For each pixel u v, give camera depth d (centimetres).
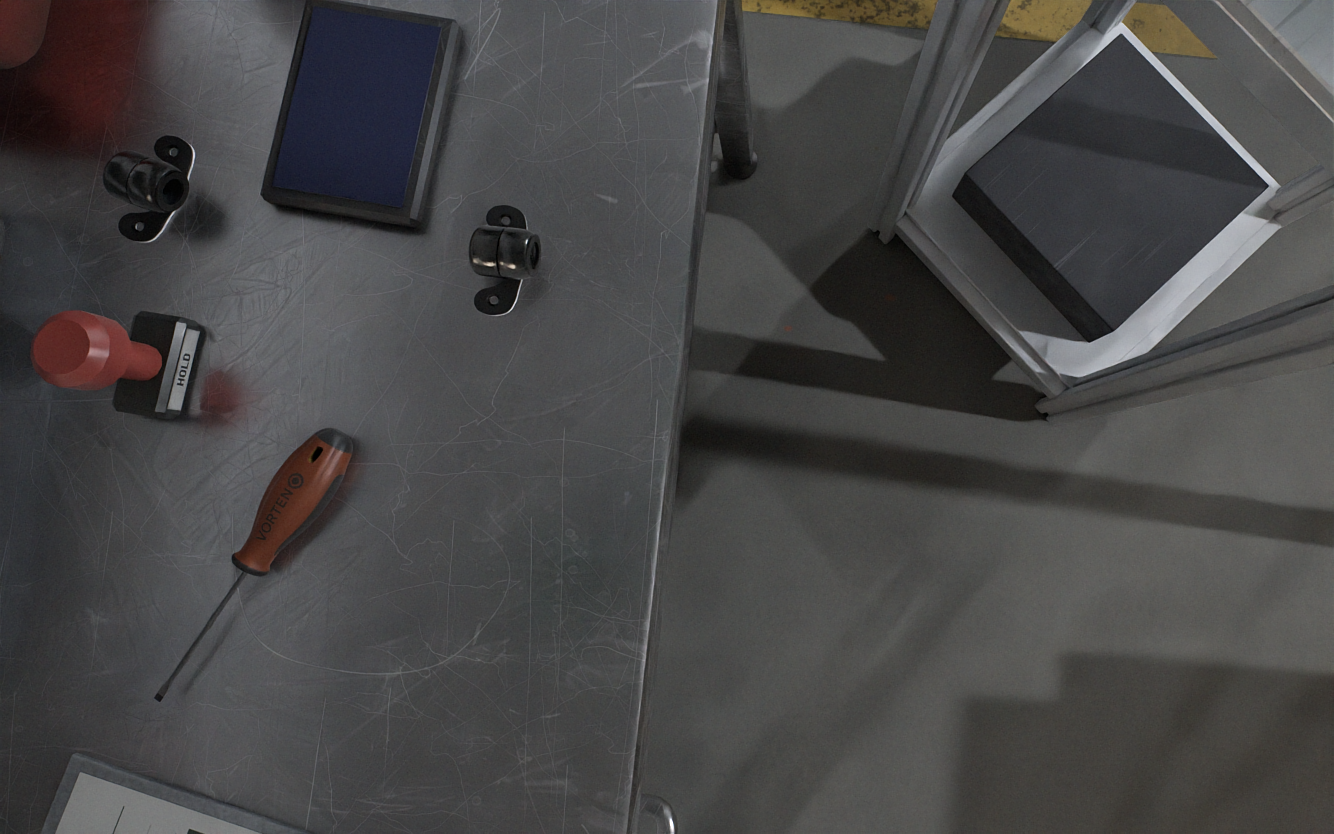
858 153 148.2
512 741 49.0
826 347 144.6
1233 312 146.7
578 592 49.9
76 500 49.9
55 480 49.9
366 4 53.3
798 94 149.1
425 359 51.1
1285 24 51.0
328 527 50.0
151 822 47.7
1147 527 142.7
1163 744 139.1
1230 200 122.8
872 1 151.1
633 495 50.6
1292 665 140.9
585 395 51.1
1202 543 142.6
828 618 140.0
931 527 141.9
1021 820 137.5
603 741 49.1
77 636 49.1
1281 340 72.8
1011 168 122.5
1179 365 90.8
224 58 52.8
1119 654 140.5
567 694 49.3
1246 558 142.5
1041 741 138.8
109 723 48.6
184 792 48.0
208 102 52.4
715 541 140.9
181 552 49.7
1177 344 96.2
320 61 51.5
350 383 50.9
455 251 51.8
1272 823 138.2
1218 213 122.5
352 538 50.0
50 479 49.9
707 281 145.3
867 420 143.5
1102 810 137.9
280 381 50.8
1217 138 123.7
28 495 49.8
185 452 50.3
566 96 53.0
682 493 141.6
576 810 48.7
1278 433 144.8
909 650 139.8
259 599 49.5
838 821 136.8
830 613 140.1
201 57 52.7
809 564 140.9
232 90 52.6
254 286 51.4
